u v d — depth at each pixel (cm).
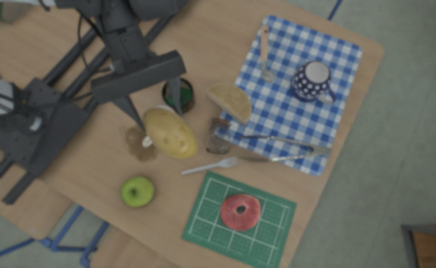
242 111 67.1
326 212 137.0
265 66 72.4
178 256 61.1
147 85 34.9
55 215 91.9
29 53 74.3
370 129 148.6
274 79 72.6
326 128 69.1
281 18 77.6
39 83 69.1
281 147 67.7
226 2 79.0
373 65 74.0
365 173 142.3
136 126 69.0
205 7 78.5
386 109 151.7
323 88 63.2
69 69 73.1
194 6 78.6
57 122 66.4
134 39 38.7
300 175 66.0
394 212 137.2
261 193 64.6
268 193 64.6
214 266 60.6
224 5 78.8
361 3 170.1
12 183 94.6
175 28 76.6
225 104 67.4
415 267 128.3
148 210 63.7
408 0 170.8
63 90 71.5
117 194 64.6
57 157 66.9
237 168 66.4
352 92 71.8
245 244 61.6
